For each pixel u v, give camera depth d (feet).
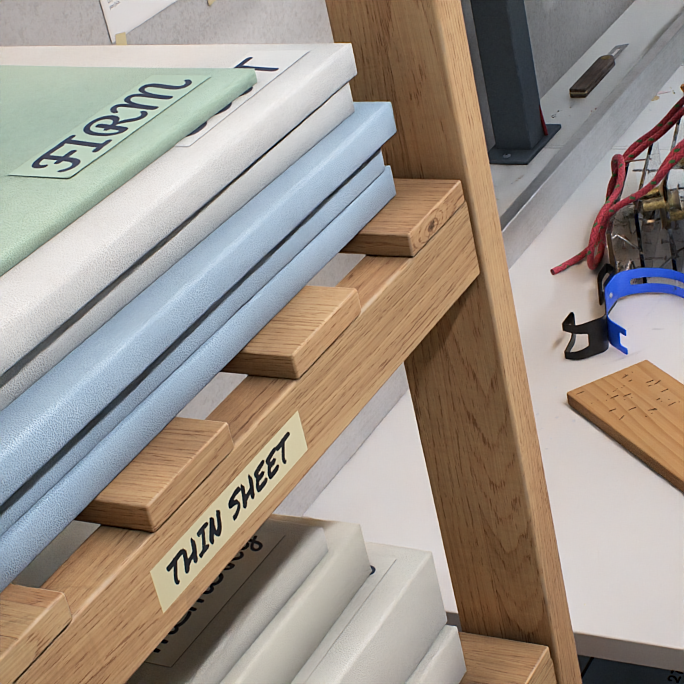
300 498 6.320
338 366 3.723
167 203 3.381
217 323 3.517
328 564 4.386
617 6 10.541
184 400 3.426
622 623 5.470
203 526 3.317
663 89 9.266
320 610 4.354
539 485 4.678
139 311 3.307
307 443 3.634
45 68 4.083
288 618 4.225
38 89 3.959
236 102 3.744
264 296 3.659
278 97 3.731
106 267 3.227
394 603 4.466
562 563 5.801
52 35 6.039
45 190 3.403
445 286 4.137
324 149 3.847
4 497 2.937
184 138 3.612
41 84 3.986
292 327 3.650
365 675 4.351
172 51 4.146
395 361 3.945
